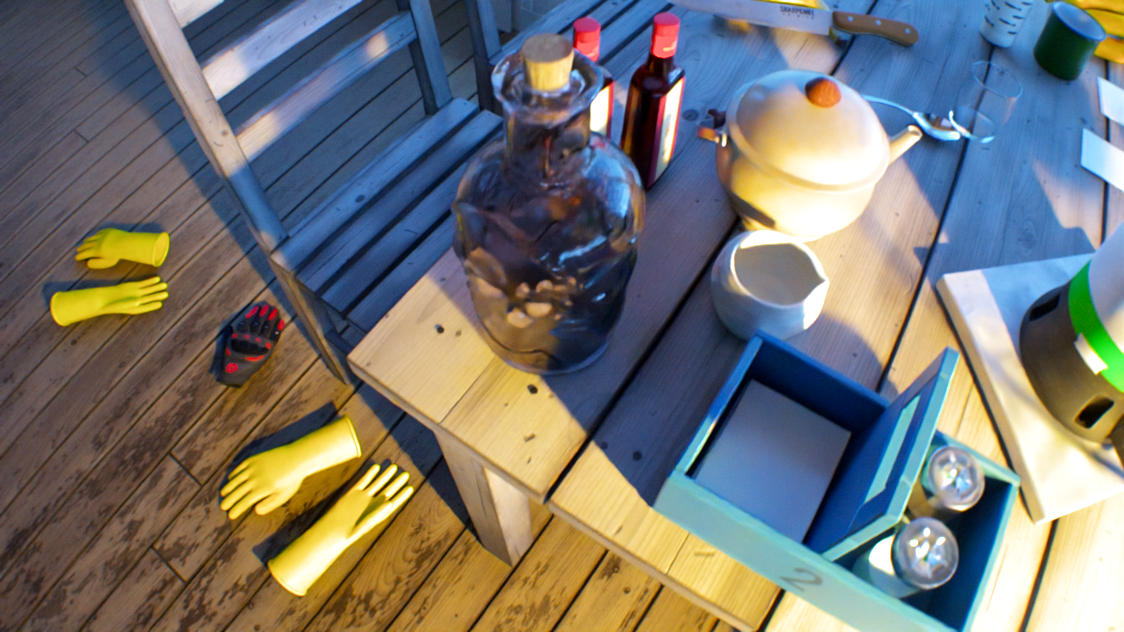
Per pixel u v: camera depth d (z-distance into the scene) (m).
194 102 0.757
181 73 0.725
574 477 0.477
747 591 0.427
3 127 1.857
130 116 1.843
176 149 1.750
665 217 0.612
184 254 1.538
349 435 1.210
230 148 0.833
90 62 2.029
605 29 1.268
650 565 0.440
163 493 1.201
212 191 1.654
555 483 0.484
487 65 1.216
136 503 1.185
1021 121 0.707
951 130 0.679
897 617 0.352
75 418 1.284
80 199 1.651
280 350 1.390
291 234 1.014
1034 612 0.399
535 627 1.084
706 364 0.528
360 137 1.754
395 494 1.219
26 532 1.127
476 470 0.695
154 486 1.208
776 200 0.540
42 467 1.219
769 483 0.436
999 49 0.793
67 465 1.220
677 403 0.509
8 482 1.187
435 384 0.518
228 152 0.833
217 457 1.249
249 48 0.792
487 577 1.134
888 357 0.529
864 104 0.533
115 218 1.608
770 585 0.429
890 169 0.651
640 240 0.597
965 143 0.693
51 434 1.259
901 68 0.751
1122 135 0.704
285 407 1.316
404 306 0.559
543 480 0.475
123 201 1.646
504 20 1.981
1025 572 0.419
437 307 0.558
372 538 1.170
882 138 0.535
